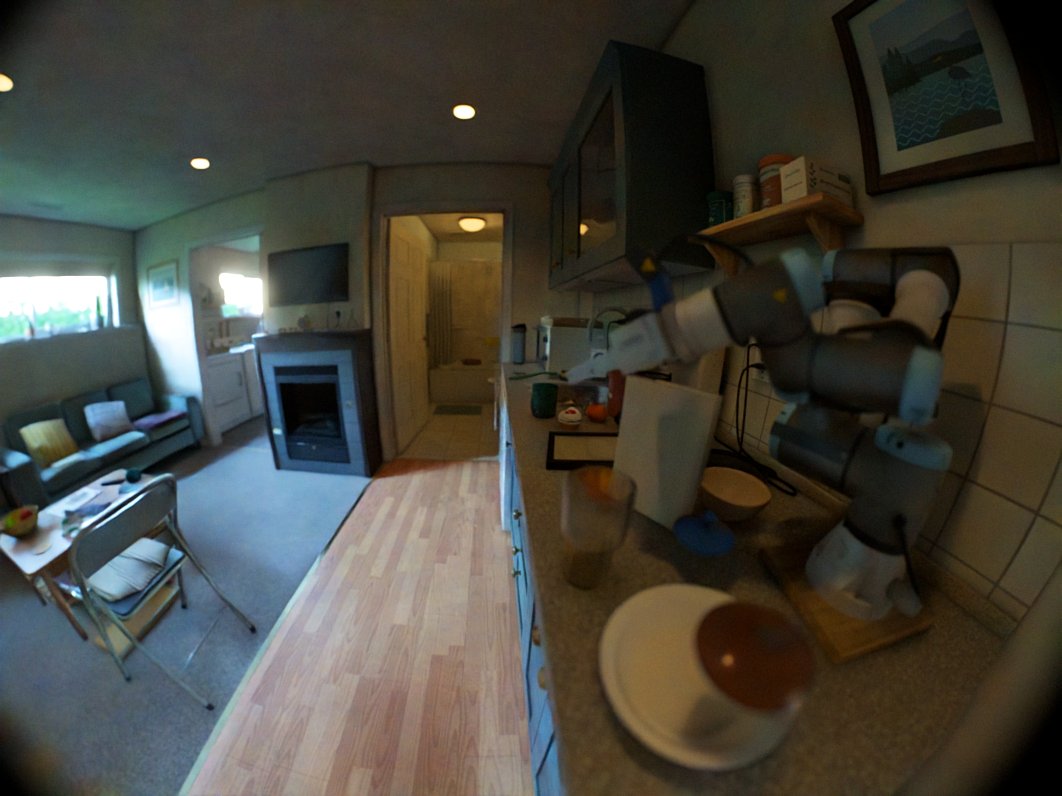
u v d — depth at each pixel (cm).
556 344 150.8
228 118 93.4
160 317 202.1
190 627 75.1
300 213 184.5
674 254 73.4
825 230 34.6
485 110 131.0
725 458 60.2
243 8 40.1
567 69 96.3
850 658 14.8
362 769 49.2
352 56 79.9
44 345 96.5
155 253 184.8
